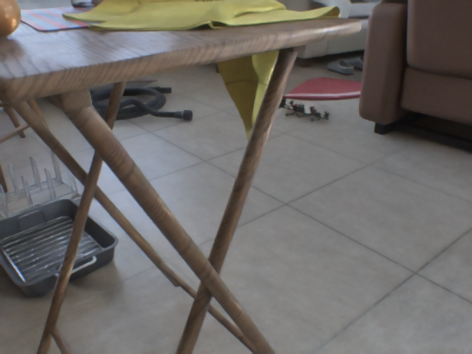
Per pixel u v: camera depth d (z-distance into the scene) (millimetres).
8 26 409
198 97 2559
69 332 944
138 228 1308
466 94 1587
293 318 961
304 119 2151
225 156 1772
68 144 1945
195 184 1556
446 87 1637
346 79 2831
